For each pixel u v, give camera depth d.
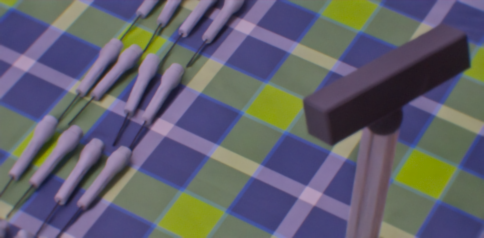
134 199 1.415
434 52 0.934
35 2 1.598
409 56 0.933
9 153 1.448
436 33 0.953
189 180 1.435
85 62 1.539
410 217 1.415
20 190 1.417
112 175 1.421
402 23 1.600
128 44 1.560
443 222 1.413
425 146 1.479
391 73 0.918
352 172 1.451
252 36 1.576
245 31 1.581
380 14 1.608
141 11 1.580
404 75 0.924
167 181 1.433
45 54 1.544
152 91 1.514
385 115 0.926
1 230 1.362
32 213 1.398
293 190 1.432
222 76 1.533
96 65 1.518
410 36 1.587
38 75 1.523
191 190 1.426
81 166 1.423
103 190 1.421
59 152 1.434
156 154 1.456
